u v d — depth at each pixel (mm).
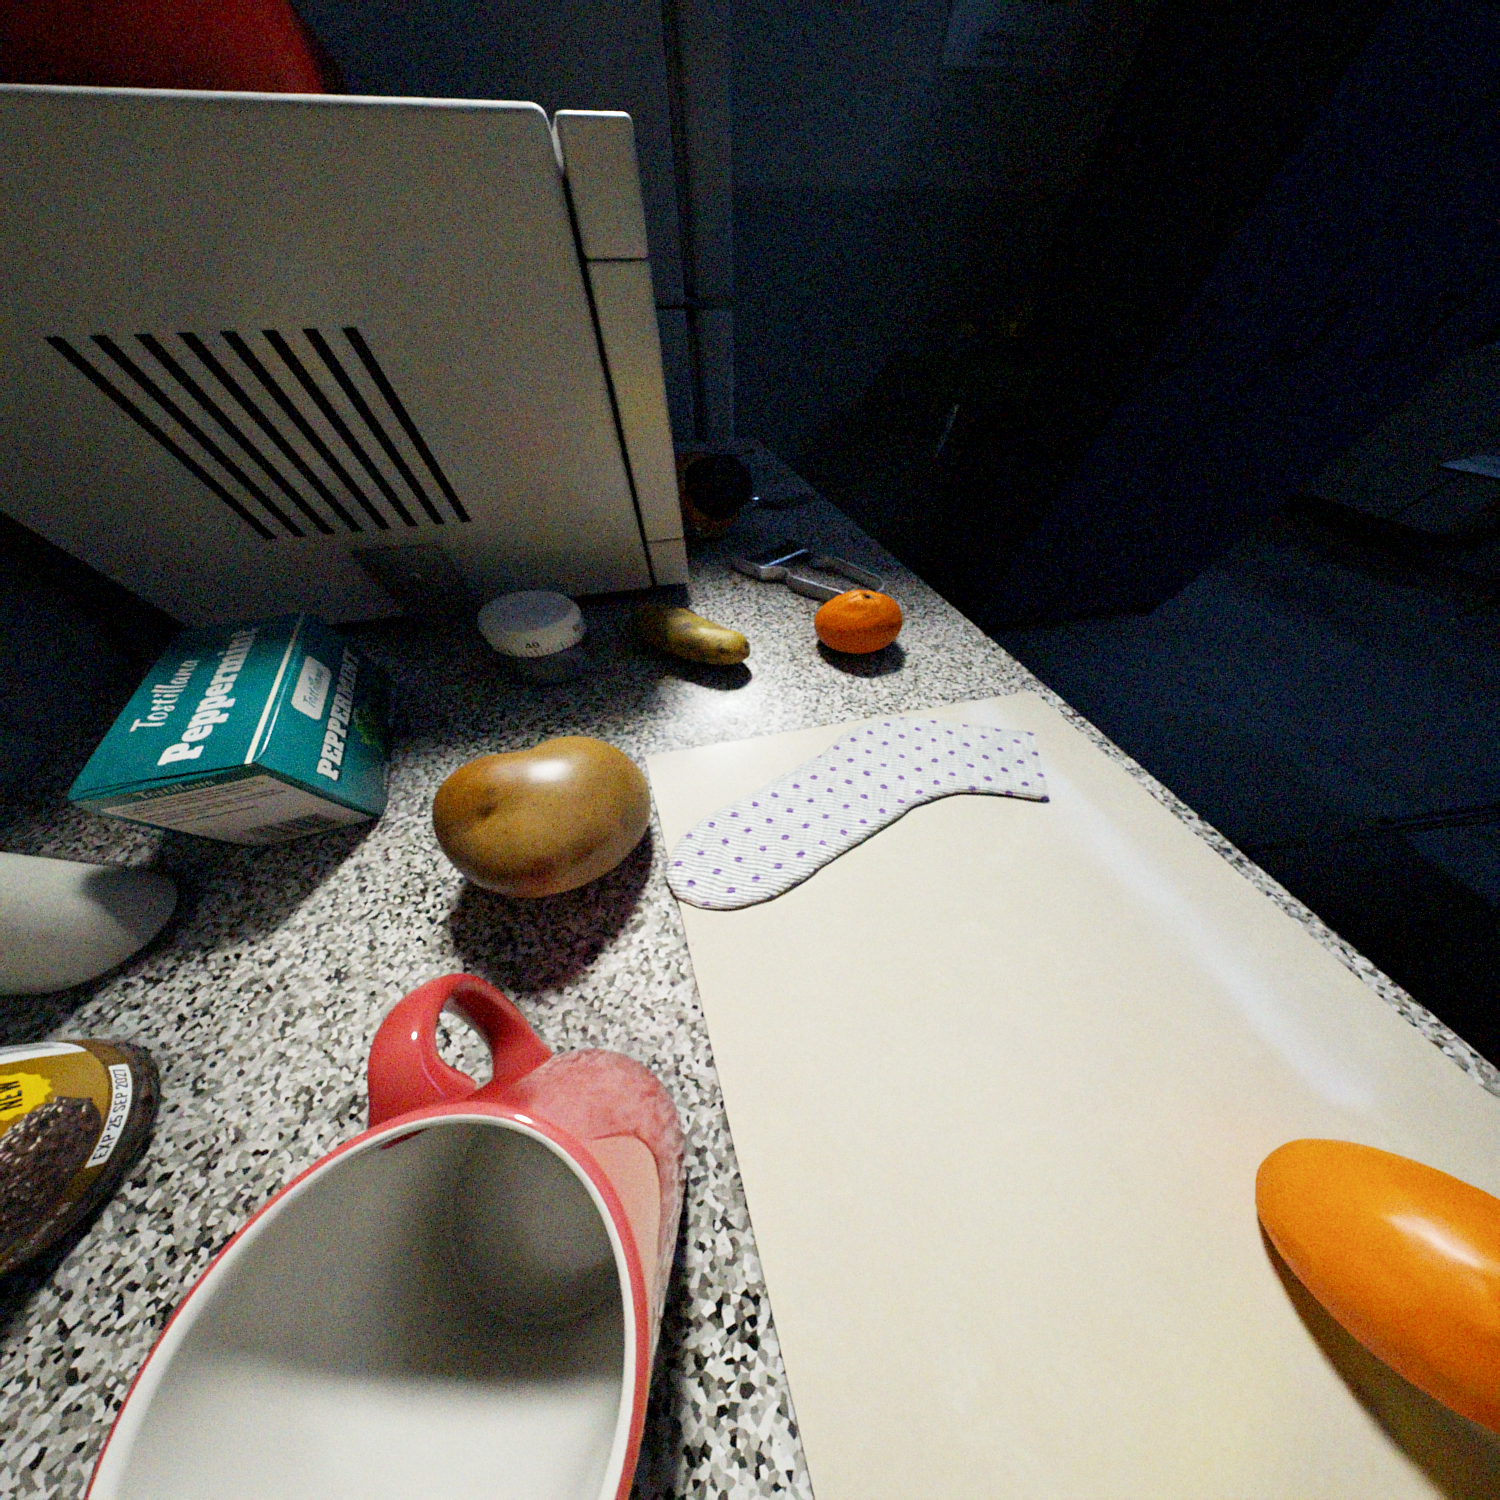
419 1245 123
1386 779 1243
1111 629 1731
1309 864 1076
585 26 395
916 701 296
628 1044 170
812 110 759
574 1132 92
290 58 192
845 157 812
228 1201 142
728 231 524
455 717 288
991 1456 110
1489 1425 98
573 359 229
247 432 227
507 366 226
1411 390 1081
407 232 182
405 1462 87
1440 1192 115
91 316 184
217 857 223
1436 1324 101
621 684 309
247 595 303
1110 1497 107
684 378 642
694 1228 138
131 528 254
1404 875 1056
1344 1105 155
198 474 238
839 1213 138
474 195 178
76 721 288
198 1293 76
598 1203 83
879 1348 121
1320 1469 109
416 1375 102
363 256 185
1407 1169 122
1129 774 254
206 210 168
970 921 197
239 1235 80
